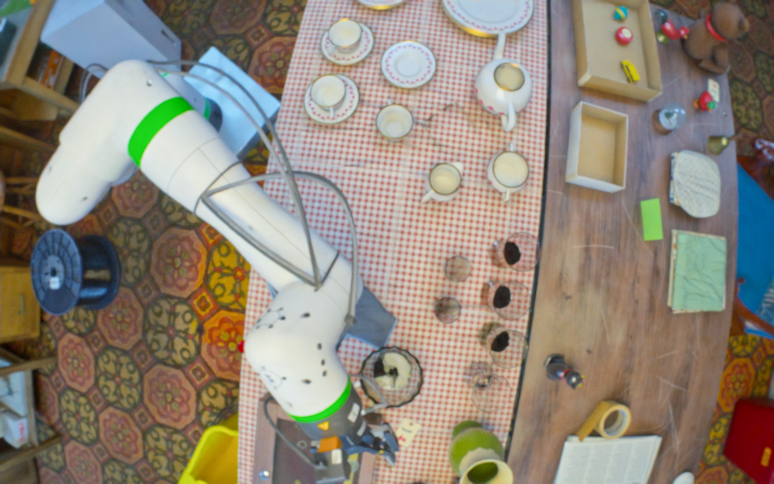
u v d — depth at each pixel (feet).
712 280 2.902
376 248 2.951
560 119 3.048
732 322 4.306
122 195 5.402
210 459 4.382
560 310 2.926
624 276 2.951
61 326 5.208
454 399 2.865
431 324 2.910
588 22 3.127
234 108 3.297
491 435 2.451
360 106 3.037
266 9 5.670
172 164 1.485
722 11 2.391
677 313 2.929
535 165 3.014
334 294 1.646
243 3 5.681
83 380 5.140
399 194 2.984
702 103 2.955
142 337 5.229
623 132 2.889
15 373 4.086
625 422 2.729
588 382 2.880
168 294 5.290
